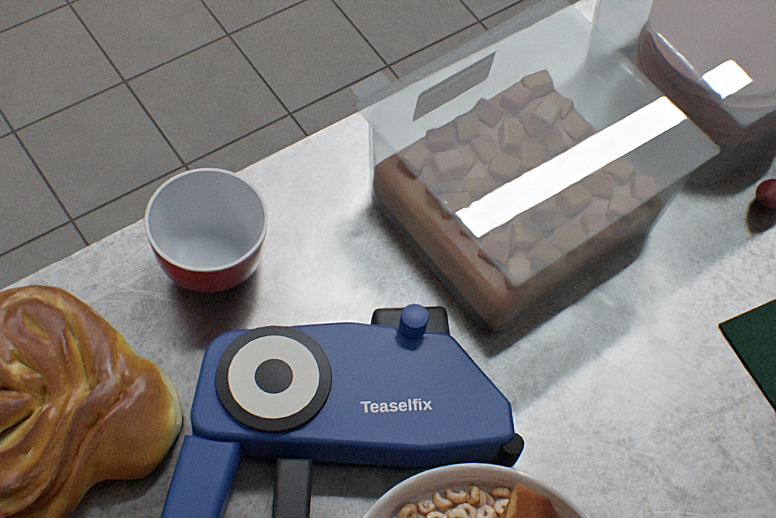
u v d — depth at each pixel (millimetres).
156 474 746
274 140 1971
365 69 2063
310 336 760
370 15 2126
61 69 2004
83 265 815
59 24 2052
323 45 2082
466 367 759
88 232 1851
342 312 815
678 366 818
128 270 817
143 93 1995
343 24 2110
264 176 866
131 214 1874
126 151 1933
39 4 2070
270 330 755
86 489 721
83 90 1986
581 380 806
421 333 763
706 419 800
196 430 725
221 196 816
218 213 827
